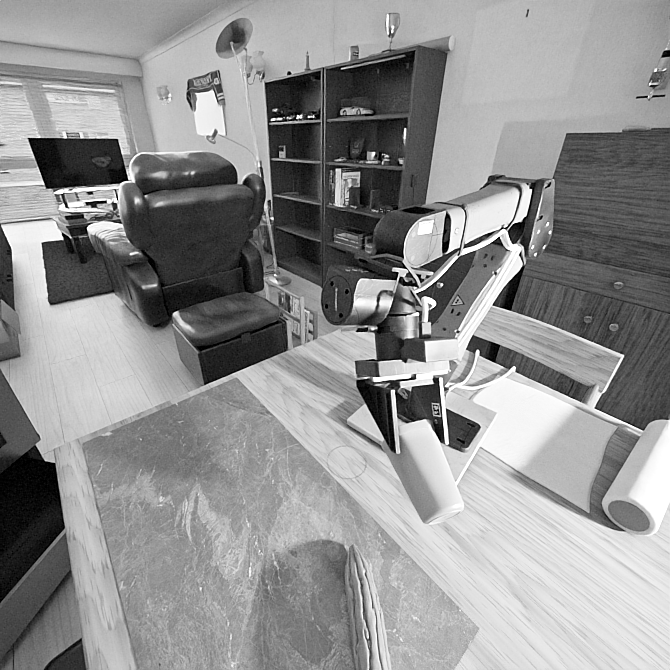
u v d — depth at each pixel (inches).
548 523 18.39
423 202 92.23
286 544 17.32
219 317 71.37
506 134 72.95
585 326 59.23
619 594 15.52
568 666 13.37
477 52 72.39
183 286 97.70
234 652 13.65
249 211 95.64
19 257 155.31
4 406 45.98
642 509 17.02
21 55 188.74
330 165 104.62
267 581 15.86
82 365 81.21
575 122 63.60
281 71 121.17
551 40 62.64
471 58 73.62
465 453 21.80
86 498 19.53
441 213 15.41
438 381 15.95
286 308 88.82
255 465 21.52
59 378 76.74
